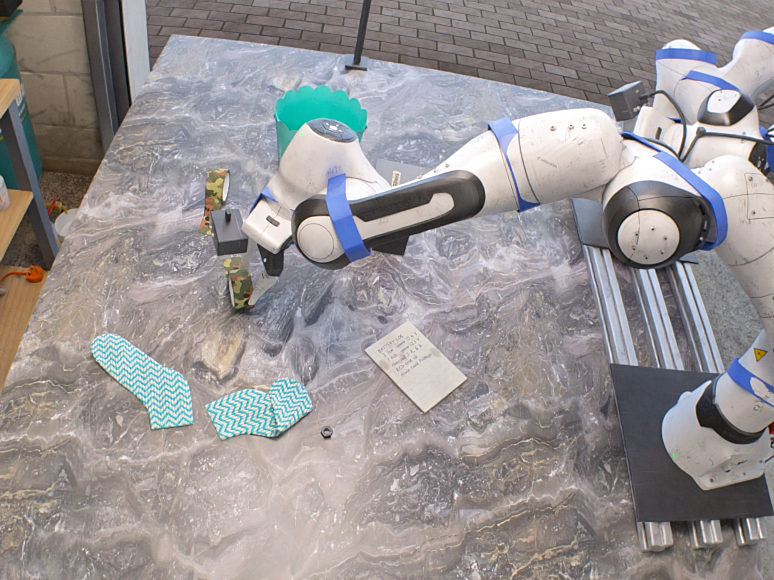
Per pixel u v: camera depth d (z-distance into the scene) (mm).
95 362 923
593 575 847
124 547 758
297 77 1495
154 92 1369
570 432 1000
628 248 646
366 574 801
